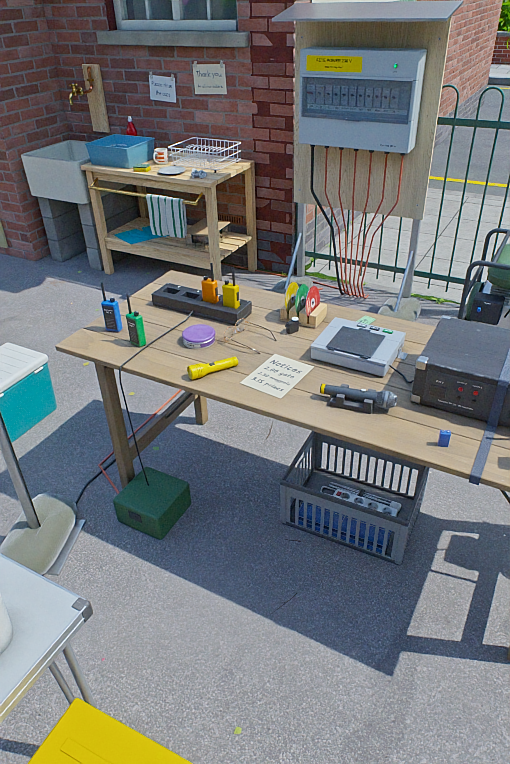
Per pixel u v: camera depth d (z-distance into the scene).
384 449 1.543
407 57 2.758
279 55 3.427
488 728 1.653
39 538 2.132
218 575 2.103
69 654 1.296
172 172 3.616
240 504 2.382
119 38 3.819
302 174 3.466
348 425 1.619
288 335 2.032
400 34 2.843
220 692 1.759
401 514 2.296
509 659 1.806
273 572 2.106
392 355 1.818
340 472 2.516
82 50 4.054
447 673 1.785
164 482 2.316
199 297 2.184
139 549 2.209
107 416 2.181
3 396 2.614
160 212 3.646
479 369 1.561
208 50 3.618
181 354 1.951
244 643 1.886
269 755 1.613
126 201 4.378
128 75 3.981
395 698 1.729
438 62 2.827
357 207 3.408
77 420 2.871
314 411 1.675
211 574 2.107
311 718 1.690
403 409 1.670
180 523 2.308
